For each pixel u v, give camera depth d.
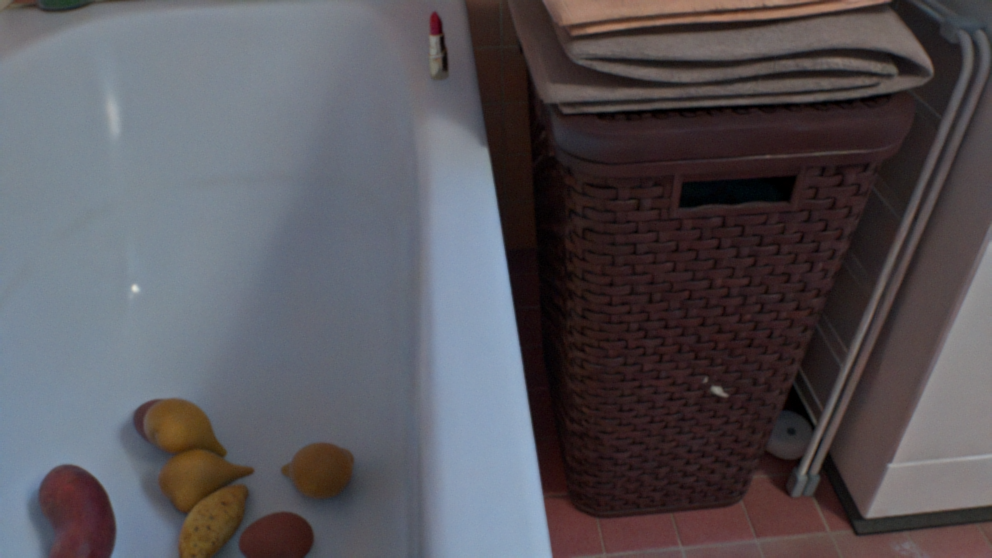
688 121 0.681
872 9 0.710
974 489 1.009
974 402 0.898
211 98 1.109
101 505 0.852
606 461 0.985
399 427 0.935
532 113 1.006
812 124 0.677
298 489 0.909
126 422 1.022
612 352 0.855
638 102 0.693
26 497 0.893
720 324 0.846
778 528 1.053
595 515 1.069
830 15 0.687
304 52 1.106
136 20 1.087
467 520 0.426
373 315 1.074
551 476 1.131
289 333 1.109
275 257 1.131
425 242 0.642
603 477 1.007
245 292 1.125
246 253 1.129
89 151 1.061
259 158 1.120
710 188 0.953
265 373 1.085
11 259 0.942
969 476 0.989
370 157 1.067
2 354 0.910
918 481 0.985
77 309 1.035
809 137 0.681
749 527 1.056
